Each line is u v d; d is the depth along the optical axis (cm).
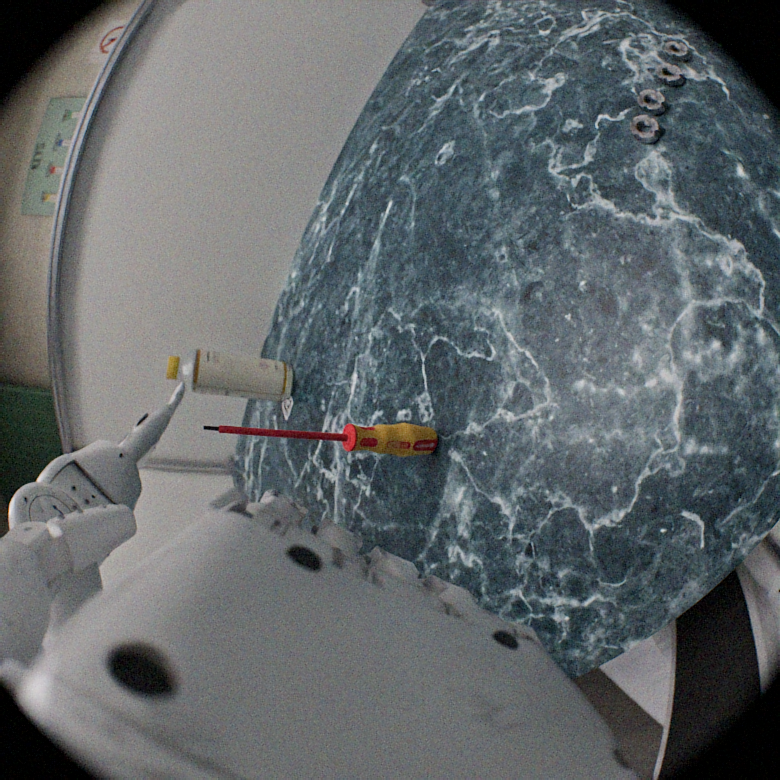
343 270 52.6
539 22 20.9
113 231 51.9
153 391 79.6
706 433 13.6
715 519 12.1
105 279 57.0
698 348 14.3
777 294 9.2
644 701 28.5
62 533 5.0
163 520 80.6
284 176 62.5
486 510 26.5
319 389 54.5
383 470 38.5
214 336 79.0
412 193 39.6
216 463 103.7
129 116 37.9
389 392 39.2
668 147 14.0
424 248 36.6
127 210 51.0
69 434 71.9
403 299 38.8
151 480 88.3
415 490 33.8
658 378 16.6
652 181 15.9
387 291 41.7
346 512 44.2
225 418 95.4
